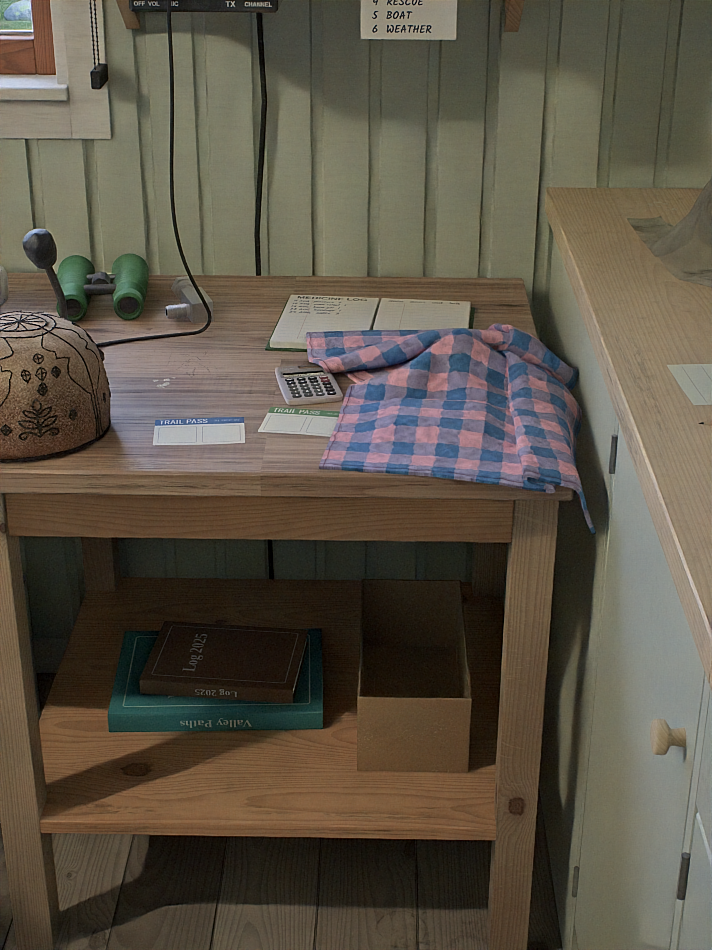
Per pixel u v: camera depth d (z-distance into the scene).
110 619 2.317
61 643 2.545
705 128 2.142
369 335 1.946
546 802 2.187
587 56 2.101
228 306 2.101
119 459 1.638
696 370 1.506
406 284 2.193
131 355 1.926
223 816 1.885
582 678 1.816
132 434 1.699
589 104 2.130
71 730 2.051
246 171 2.184
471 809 1.899
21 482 1.618
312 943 1.985
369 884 2.090
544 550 1.686
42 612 2.527
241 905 2.051
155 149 2.173
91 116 2.146
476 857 2.142
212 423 1.726
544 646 1.743
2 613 1.739
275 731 2.051
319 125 2.159
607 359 1.548
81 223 2.224
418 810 1.897
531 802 1.843
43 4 2.153
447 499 1.671
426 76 2.118
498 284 2.194
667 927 1.267
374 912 2.039
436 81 2.127
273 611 2.341
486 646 2.250
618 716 1.540
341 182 2.188
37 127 2.155
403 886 2.086
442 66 2.111
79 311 2.033
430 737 1.943
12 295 2.141
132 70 2.123
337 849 2.157
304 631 2.186
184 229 2.225
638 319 1.648
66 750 2.010
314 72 2.126
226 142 2.166
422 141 2.159
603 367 1.575
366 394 1.787
